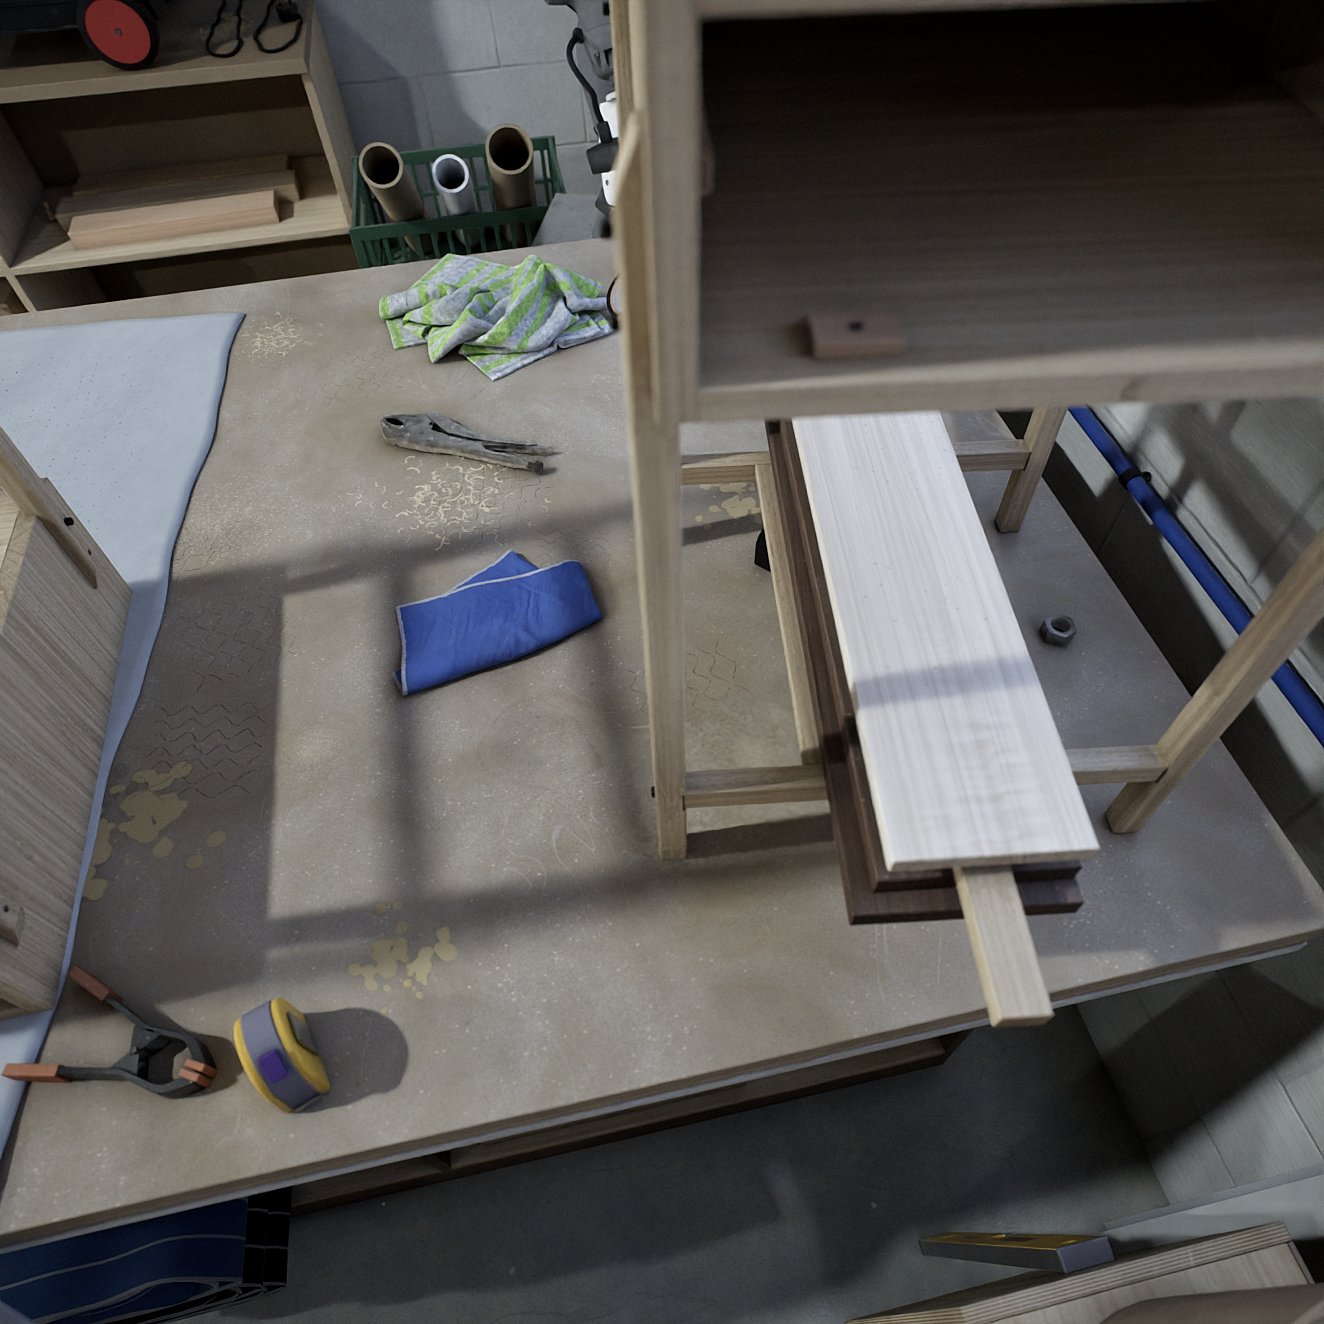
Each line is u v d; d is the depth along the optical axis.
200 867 0.852
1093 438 1.223
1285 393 0.410
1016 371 0.397
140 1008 0.775
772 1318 1.370
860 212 0.482
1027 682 0.693
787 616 0.860
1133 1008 1.450
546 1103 0.725
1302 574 0.584
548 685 0.971
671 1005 0.769
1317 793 1.000
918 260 0.452
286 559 1.089
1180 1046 1.342
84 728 0.900
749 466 0.991
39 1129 0.720
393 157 1.749
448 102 2.578
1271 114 0.544
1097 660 0.977
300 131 2.549
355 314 1.399
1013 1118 1.527
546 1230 1.443
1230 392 0.408
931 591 0.749
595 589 1.051
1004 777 0.644
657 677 0.614
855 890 0.676
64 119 2.411
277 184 2.409
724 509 1.125
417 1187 1.478
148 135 2.480
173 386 1.293
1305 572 0.581
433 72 2.511
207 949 0.805
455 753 0.922
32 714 0.818
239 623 1.030
